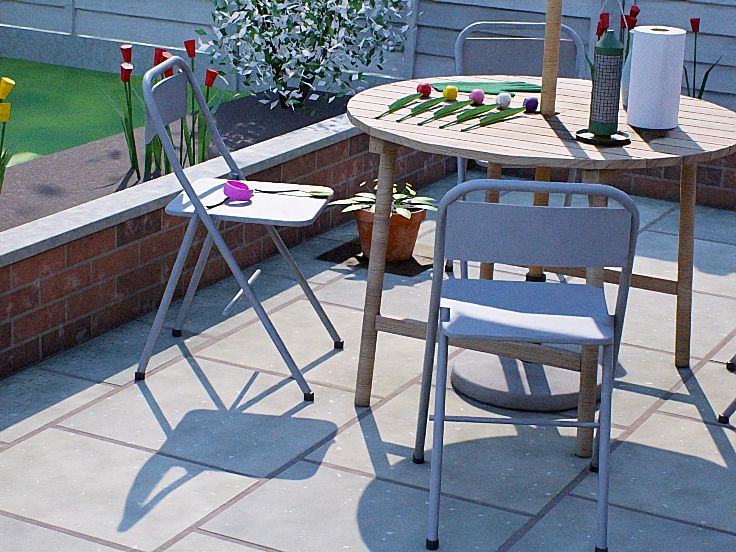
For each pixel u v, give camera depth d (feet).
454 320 11.989
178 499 12.614
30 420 13.932
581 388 13.529
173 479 12.945
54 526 12.126
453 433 14.011
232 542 11.996
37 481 12.820
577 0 24.154
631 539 12.264
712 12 23.320
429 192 21.381
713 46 23.420
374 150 13.782
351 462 13.373
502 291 12.660
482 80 15.719
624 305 11.900
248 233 18.014
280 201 14.842
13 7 28.708
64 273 15.304
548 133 13.700
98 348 15.594
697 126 14.174
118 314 16.156
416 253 18.845
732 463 13.640
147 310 16.577
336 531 12.207
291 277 17.842
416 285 17.747
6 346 14.749
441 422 11.996
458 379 14.884
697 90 23.685
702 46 23.489
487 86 15.363
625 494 12.999
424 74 25.502
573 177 17.733
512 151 13.053
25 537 11.933
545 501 12.824
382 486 12.968
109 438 13.649
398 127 13.701
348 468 13.269
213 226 14.338
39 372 14.962
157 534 12.056
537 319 12.078
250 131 21.227
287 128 21.466
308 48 22.067
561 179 22.057
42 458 13.223
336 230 19.595
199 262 15.726
